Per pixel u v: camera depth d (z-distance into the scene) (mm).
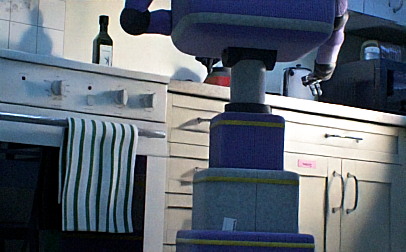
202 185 2540
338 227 3338
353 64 3967
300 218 3236
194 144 2960
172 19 2720
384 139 3534
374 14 3965
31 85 2571
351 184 3394
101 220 2578
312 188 3281
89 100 2676
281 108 3208
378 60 3860
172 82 2893
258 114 2564
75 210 2537
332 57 3149
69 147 2533
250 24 2500
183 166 2936
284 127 2580
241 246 2435
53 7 3370
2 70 2519
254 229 2486
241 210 2485
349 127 3407
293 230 2513
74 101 2652
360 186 3435
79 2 3447
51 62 2605
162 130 2822
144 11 2691
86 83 2680
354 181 3405
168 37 3691
